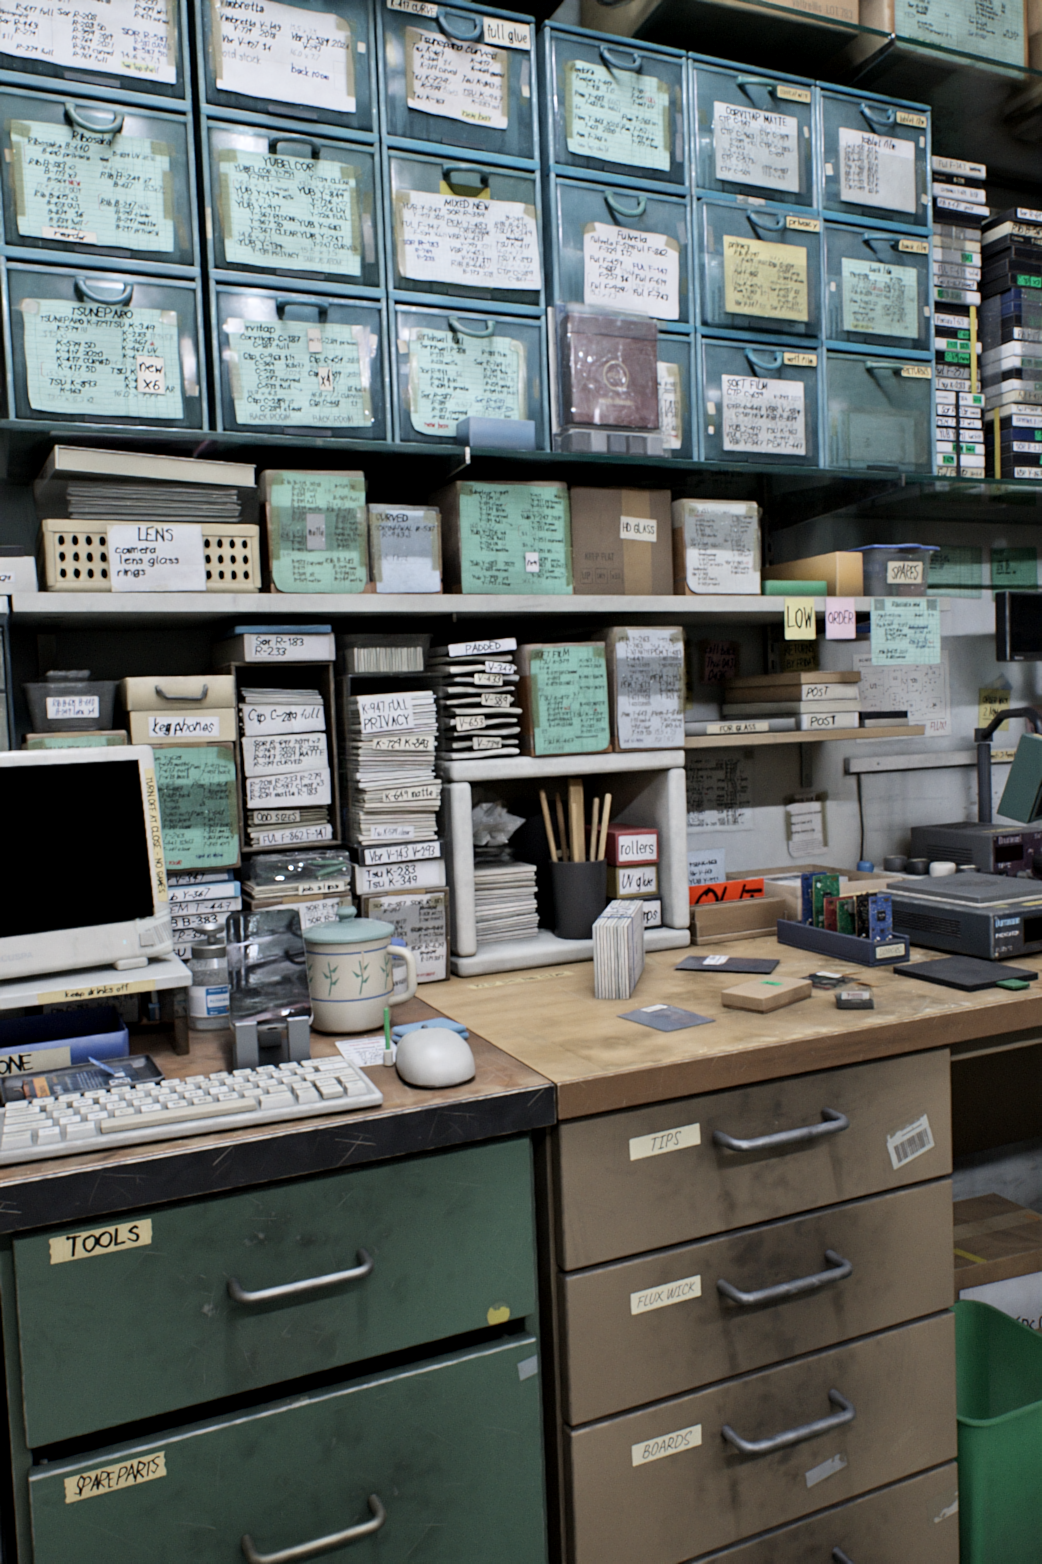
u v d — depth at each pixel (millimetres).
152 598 1200
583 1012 1194
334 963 1127
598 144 1408
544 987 1308
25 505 1396
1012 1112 2015
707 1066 1031
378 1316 939
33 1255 832
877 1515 1150
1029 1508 1342
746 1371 1091
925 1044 1133
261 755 1298
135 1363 864
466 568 1356
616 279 1424
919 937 1428
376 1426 942
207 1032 1172
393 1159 942
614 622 1615
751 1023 1129
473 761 1363
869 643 1918
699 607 1467
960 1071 1963
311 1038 1136
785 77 1514
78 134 1173
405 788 1334
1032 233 1723
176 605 1210
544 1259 1026
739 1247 1072
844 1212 1120
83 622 1301
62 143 1168
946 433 1713
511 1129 956
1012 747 2054
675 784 1472
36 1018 1145
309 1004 1046
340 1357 928
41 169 1160
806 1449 1112
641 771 1534
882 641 1586
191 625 1396
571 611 1404
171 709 1221
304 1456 919
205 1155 856
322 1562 928
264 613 1275
